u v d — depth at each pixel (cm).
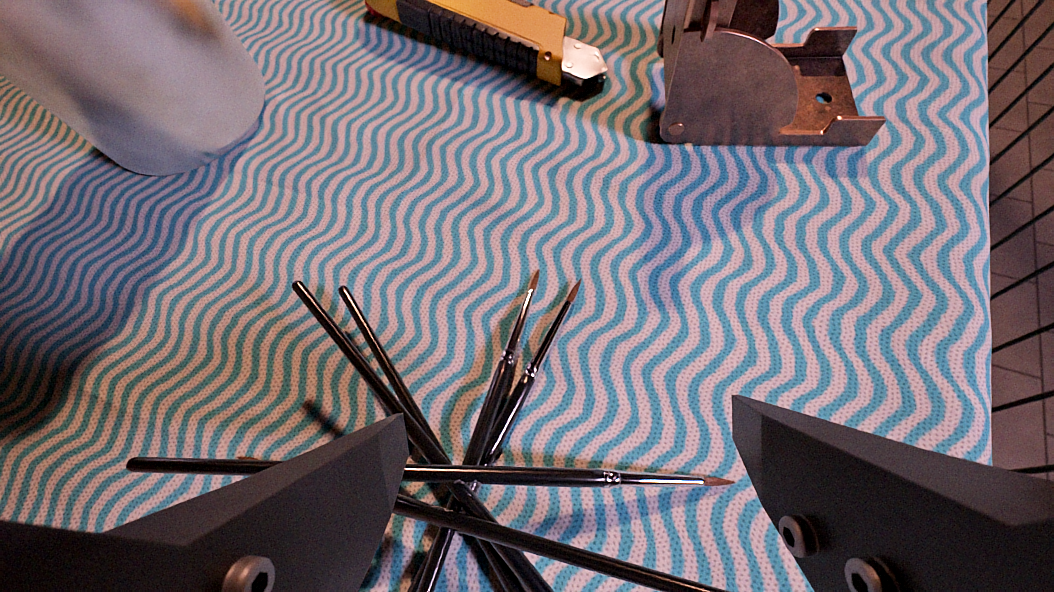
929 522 5.3
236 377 20.7
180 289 23.1
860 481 6.3
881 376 17.7
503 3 26.8
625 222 22.0
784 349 18.6
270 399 20.1
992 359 87.1
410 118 26.6
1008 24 122.5
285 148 26.6
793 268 20.1
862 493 6.3
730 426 17.6
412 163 25.1
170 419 20.1
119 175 27.1
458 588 16.3
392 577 16.6
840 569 6.9
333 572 7.9
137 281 23.6
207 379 20.8
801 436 7.5
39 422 20.8
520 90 26.6
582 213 22.5
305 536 7.3
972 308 18.3
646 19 28.1
